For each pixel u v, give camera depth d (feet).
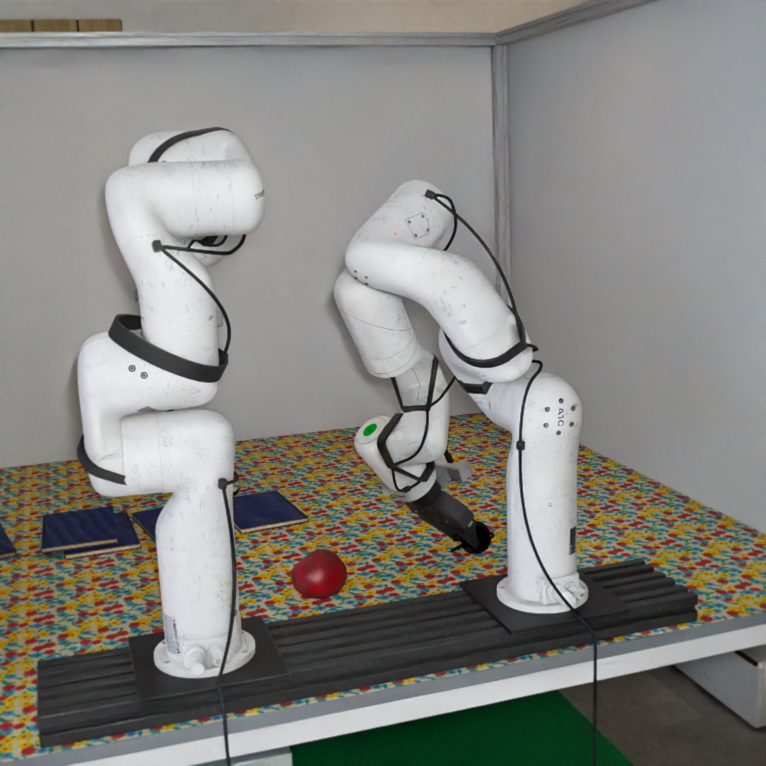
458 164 8.370
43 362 7.623
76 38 7.221
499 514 6.230
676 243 6.266
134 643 4.331
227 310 7.989
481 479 6.943
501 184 8.414
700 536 5.727
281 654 4.247
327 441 8.081
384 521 6.187
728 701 9.364
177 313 3.641
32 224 7.425
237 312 8.017
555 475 4.400
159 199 3.629
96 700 3.925
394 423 5.070
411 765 7.430
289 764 5.995
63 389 7.704
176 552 3.965
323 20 10.035
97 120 7.437
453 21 10.436
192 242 4.618
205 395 3.835
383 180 8.196
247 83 7.726
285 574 5.424
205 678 4.005
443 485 5.444
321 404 8.370
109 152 7.503
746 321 5.697
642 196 6.572
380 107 8.081
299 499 6.668
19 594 5.279
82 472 7.475
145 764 3.944
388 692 4.186
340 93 7.961
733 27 5.539
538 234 8.029
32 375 7.614
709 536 5.721
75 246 7.547
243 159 3.782
